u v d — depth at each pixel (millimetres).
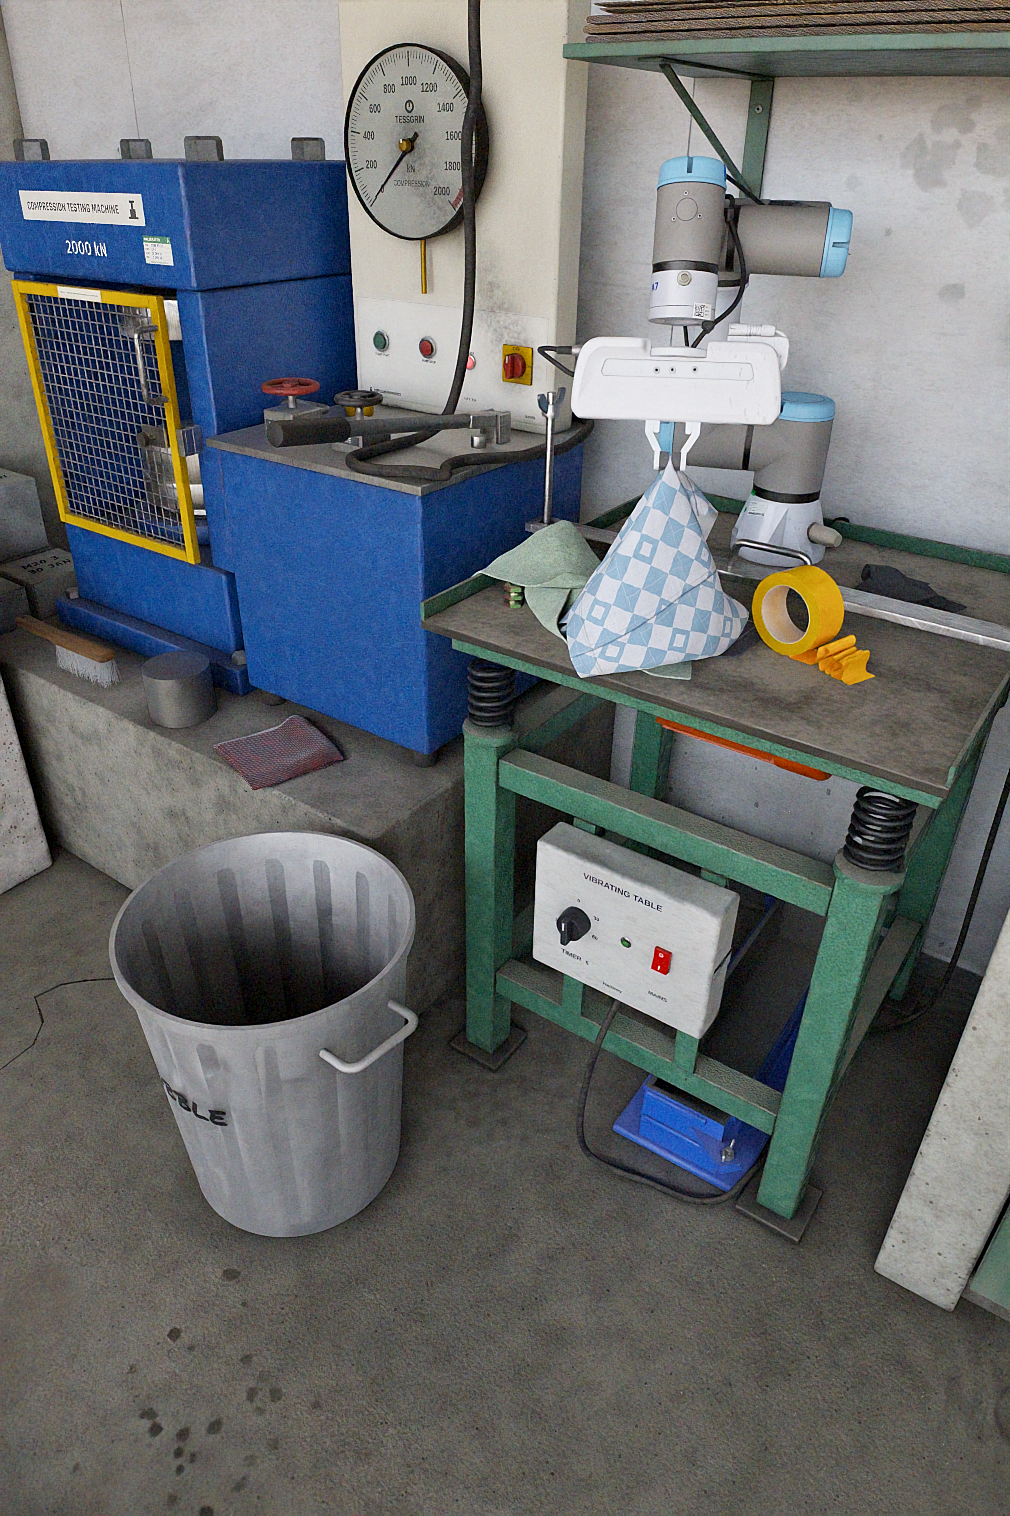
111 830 1788
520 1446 1060
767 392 936
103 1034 1550
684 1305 1197
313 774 1463
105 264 1447
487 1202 1314
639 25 1025
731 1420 1084
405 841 1395
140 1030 1559
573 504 1559
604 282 1506
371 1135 1232
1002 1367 1133
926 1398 1104
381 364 1569
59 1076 1478
